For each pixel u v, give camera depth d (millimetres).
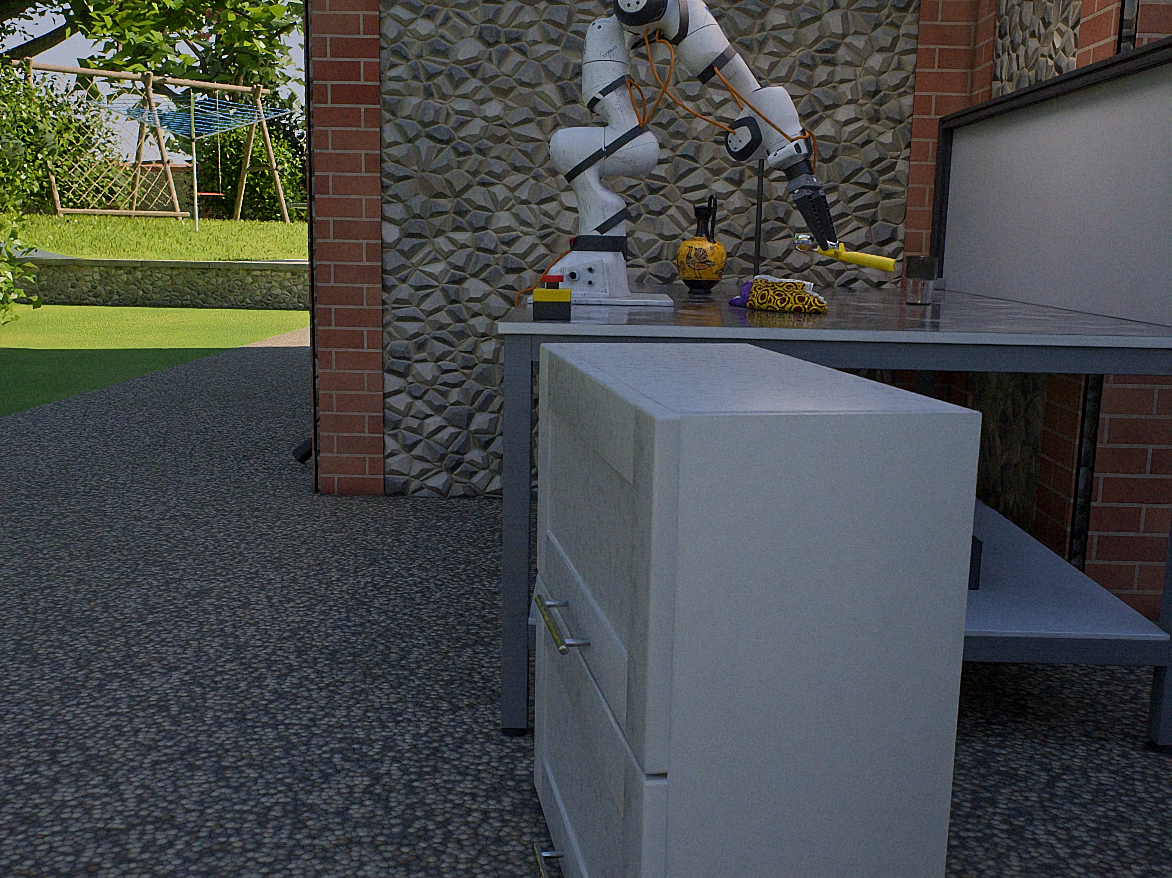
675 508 1159
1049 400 3116
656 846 1221
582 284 2702
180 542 3497
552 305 2129
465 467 4146
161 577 3145
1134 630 2161
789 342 2058
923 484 1208
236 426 5555
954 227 3739
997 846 1835
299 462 4731
